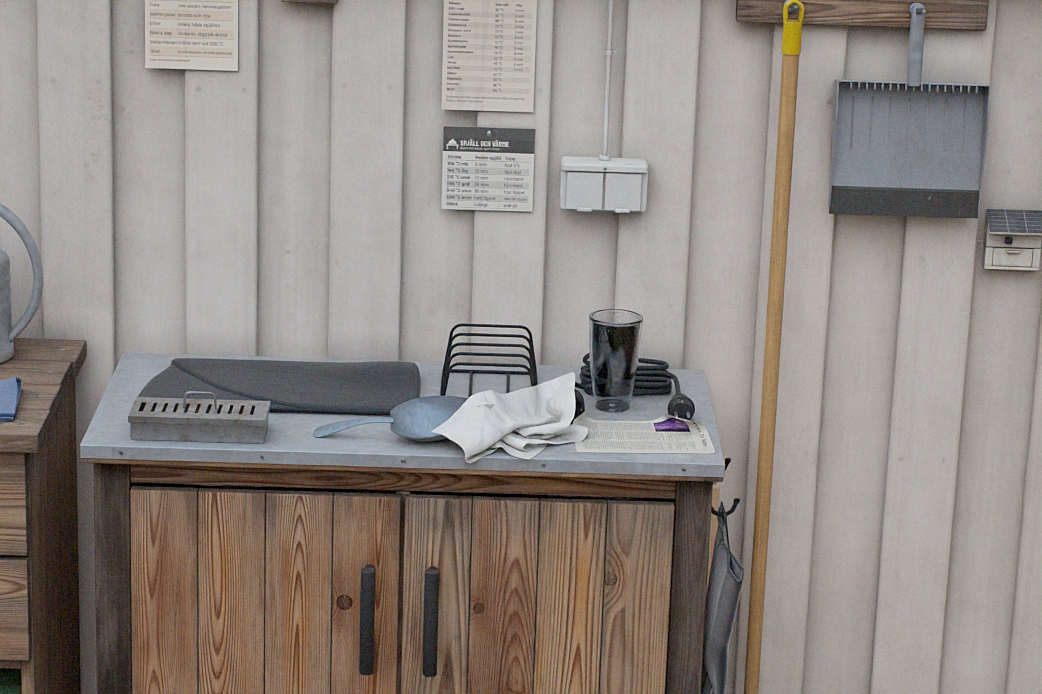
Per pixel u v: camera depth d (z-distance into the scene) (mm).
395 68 4370
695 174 4448
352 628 4163
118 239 4473
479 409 4098
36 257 4313
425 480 4115
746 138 4431
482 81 4372
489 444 4061
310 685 4191
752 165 4444
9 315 4342
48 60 4362
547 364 4542
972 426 4580
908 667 4685
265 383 4316
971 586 4666
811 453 4569
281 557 4128
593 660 4182
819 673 4712
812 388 4535
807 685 4718
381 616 4158
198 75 4371
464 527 4116
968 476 4607
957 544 4643
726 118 4421
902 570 4632
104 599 4164
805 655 4701
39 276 4322
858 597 4670
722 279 4501
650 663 4184
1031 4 4370
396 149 4410
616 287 4482
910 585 4641
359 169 4419
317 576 4138
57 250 4455
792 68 4289
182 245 4477
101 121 4392
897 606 4652
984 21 4334
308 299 4506
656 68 4374
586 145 4433
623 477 4069
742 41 4384
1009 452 4594
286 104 4409
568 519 4114
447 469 4063
